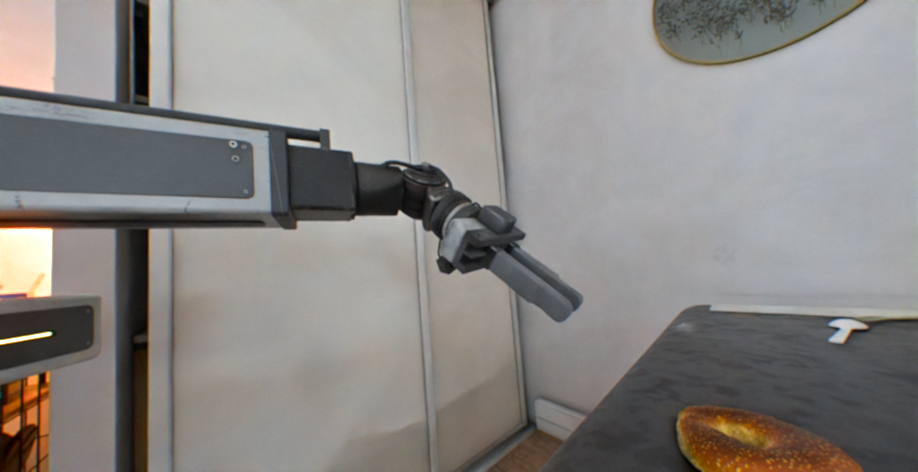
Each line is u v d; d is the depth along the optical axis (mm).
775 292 810
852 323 471
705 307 757
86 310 351
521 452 1268
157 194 240
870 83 682
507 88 1583
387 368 959
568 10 1286
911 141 642
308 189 304
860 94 693
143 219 258
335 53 955
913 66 638
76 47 567
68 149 219
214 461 656
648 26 1041
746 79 846
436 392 1126
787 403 274
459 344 1230
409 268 1058
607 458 228
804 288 768
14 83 839
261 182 278
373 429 906
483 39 1576
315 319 828
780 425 204
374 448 902
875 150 678
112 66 597
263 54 811
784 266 796
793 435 190
